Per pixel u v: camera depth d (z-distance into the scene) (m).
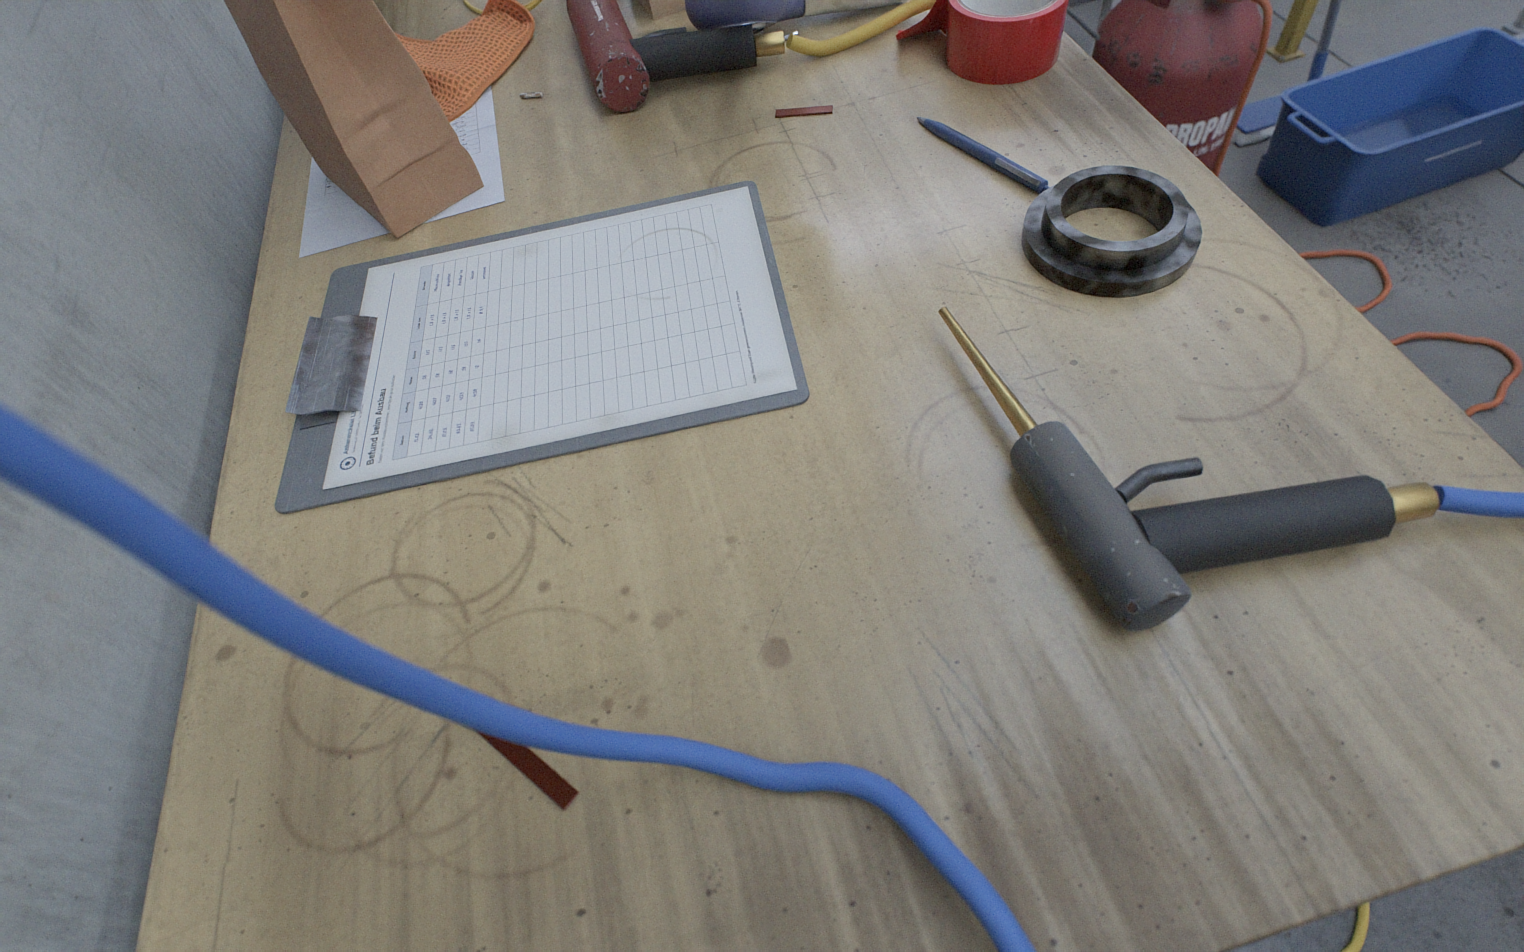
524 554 0.427
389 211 0.588
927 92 0.628
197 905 0.345
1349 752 0.323
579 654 0.390
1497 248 1.581
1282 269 0.476
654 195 0.596
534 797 0.353
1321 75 1.823
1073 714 0.345
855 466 0.433
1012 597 0.379
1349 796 0.314
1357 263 1.605
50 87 0.500
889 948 0.304
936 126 0.590
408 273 0.574
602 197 0.602
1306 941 0.986
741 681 0.372
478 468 0.462
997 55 0.603
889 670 0.366
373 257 0.595
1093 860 0.312
